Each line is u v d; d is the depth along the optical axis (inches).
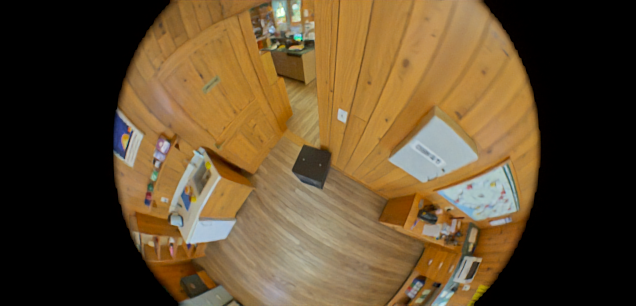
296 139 85.59
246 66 34.81
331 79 25.87
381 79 19.12
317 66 23.81
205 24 12.07
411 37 9.85
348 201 67.87
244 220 59.13
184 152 30.88
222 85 30.38
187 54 11.49
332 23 14.15
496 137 7.04
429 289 19.31
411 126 22.70
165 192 20.33
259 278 40.70
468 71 6.82
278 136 81.53
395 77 17.07
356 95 25.80
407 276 40.12
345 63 20.51
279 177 73.42
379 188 61.60
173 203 24.85
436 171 21.99
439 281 16.46
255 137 61.29
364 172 56.48
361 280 43.67
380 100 23.04
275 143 82.13
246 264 44.47
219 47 20.26
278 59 100.59
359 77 21.55
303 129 89.58
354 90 24.97
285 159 78.93
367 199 68.23
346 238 57.87
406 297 27.24
